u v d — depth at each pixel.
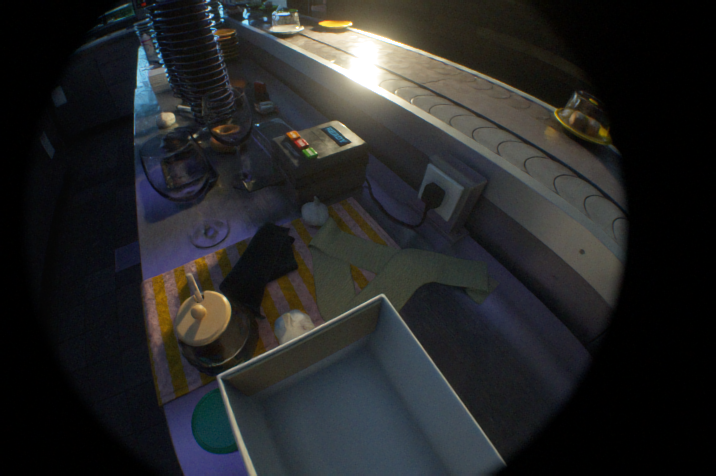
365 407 0.336
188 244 0.533
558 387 0.331
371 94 0.648
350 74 0.717
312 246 0.514
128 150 2.464
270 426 0.322
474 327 0.408
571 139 0.503
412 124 0.568
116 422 0.973
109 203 1.941
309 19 1.371
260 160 0.726
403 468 0.285
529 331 0.396
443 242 0.525
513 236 0.462
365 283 0.463
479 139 0.490
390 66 0.766
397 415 0.328
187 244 0.533
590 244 0.329
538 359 0.365
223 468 0.289
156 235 0.550
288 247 0.508
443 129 0.506
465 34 2.504
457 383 0.354
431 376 0.234
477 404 0.333
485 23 2.264
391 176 0.668
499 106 0.586
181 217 0.585
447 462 0.264
